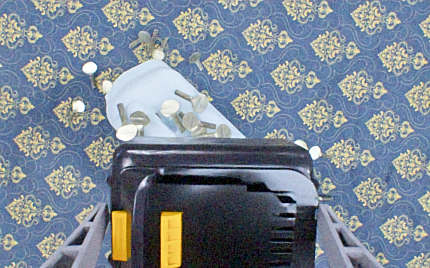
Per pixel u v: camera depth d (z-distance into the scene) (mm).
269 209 151
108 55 468
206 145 167
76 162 477
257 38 471
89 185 480
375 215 493
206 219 151
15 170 476
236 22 469
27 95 469
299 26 471
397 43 476
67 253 138
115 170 163
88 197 481
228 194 149
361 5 471
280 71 475
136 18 465
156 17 466
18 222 482
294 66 475
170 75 327
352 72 477
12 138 473
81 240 149
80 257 133
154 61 403
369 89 480
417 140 487
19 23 462
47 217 482
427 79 481
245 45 471
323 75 477
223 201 150
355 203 491
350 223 493
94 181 480
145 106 305
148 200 149
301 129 482
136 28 466
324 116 481
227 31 469
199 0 465
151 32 467
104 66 469
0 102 469
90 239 142
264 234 152
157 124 302
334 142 484
